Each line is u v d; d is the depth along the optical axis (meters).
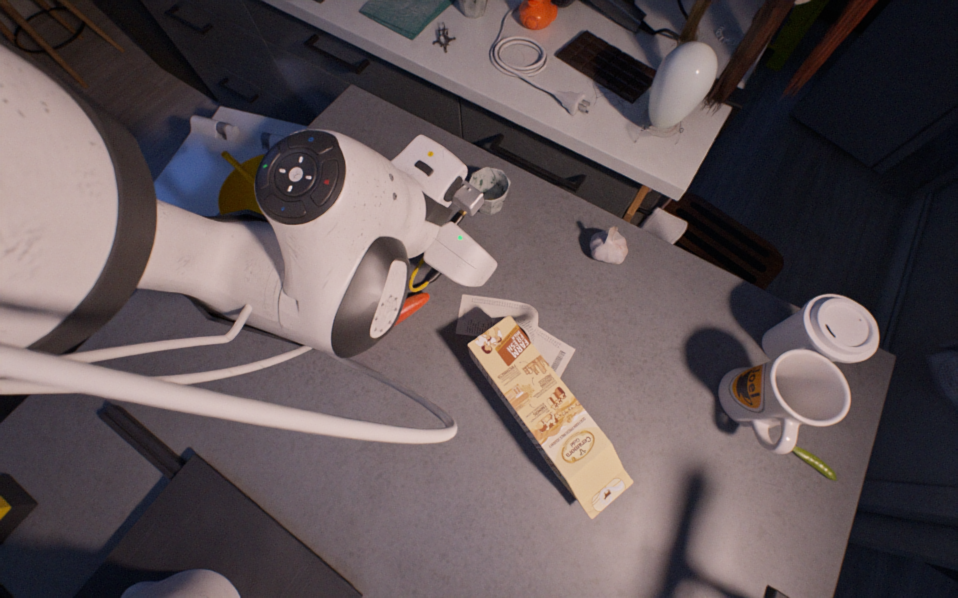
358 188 0.269
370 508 0.519
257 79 1.244
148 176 0.143
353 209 0.271
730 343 0.595
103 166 0.123
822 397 0.477
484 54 0.738
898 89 1.445
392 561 0.497
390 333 0.608
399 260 0.328
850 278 1.490
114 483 0.534
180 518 0.494
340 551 0.502
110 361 0.597
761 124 1.774
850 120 1.614
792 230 1.570
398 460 0.540
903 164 1.683
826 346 0.484
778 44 1.823
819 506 0.514
